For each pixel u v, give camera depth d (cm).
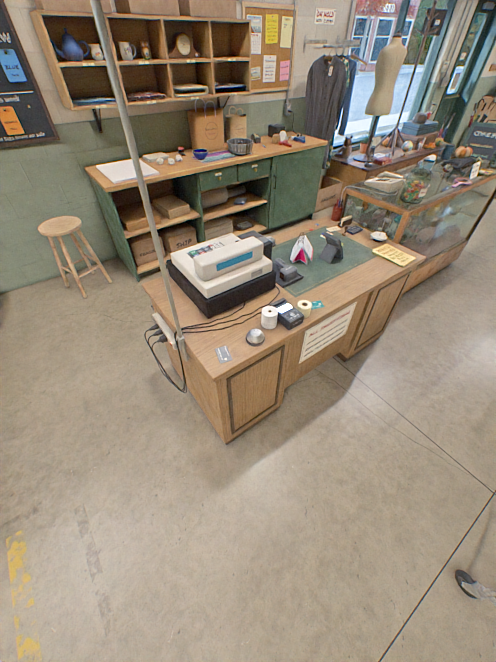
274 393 162.1
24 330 234.1
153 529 139.4
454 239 279.4
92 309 252.5
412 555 132.7
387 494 150.4
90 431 174.1
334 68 288.9
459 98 539.3
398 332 233.8
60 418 180.0
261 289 144.7
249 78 258.3
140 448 166.9
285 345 135.4
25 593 123.2
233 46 257.7
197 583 125.6
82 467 159.4
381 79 334.5
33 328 235.7
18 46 188.7
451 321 243.1
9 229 243.0
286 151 290.9
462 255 317.8
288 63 298.7
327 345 172.7
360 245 183.1
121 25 211.4
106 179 227.4
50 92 210.6
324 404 187.4
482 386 197.6
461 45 438.1
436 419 180.3
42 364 209.7
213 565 129.9
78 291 270.4
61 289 272.5
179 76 250.1
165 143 275.3
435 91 461.5
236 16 226.1
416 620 117.8
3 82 193.7
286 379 165.8
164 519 142.3
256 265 137.1
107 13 184.7
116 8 203.5
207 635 114.7
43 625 116.5
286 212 341.0
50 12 171.0
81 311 250.6
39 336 229.4
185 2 206.9
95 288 273.7
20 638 113.9
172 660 110.0
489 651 111.9
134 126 252.9
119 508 145.6
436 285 278.8
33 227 252.1
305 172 322.3
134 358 213.9
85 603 121.1
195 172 248.2
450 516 143.6
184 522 141.4
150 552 133.1
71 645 112.7
